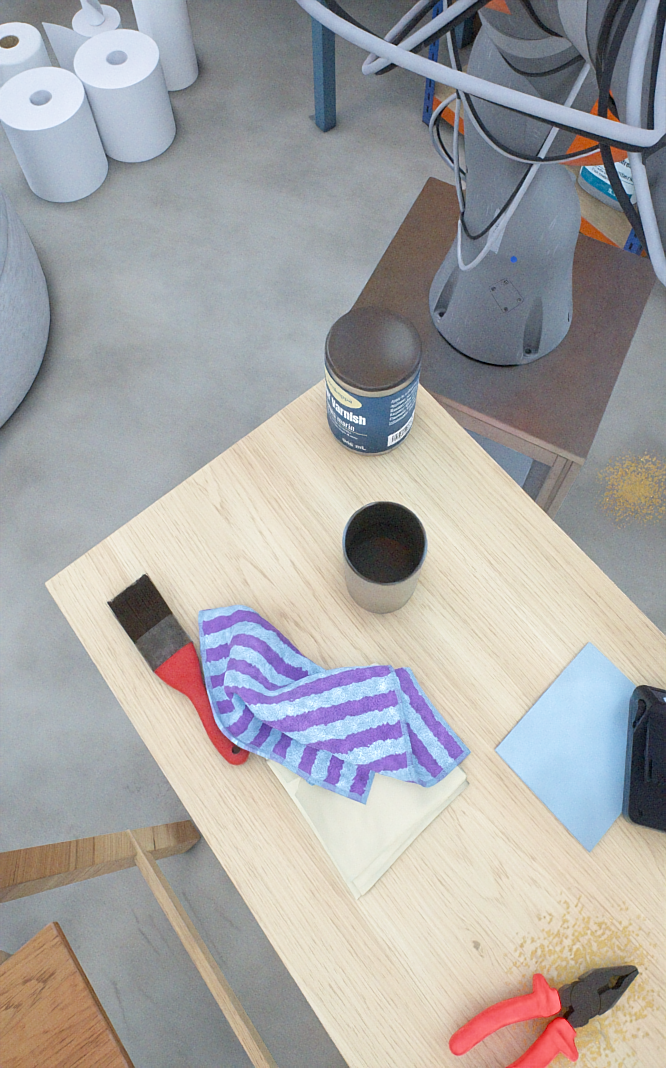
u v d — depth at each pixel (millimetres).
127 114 2070
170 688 735
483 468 836
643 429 1804
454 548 795
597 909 651
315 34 2014
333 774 685
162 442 1799
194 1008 1312
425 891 658
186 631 759
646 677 736
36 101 2016
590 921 647
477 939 642
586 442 1068
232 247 2059
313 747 679
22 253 1770
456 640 753
